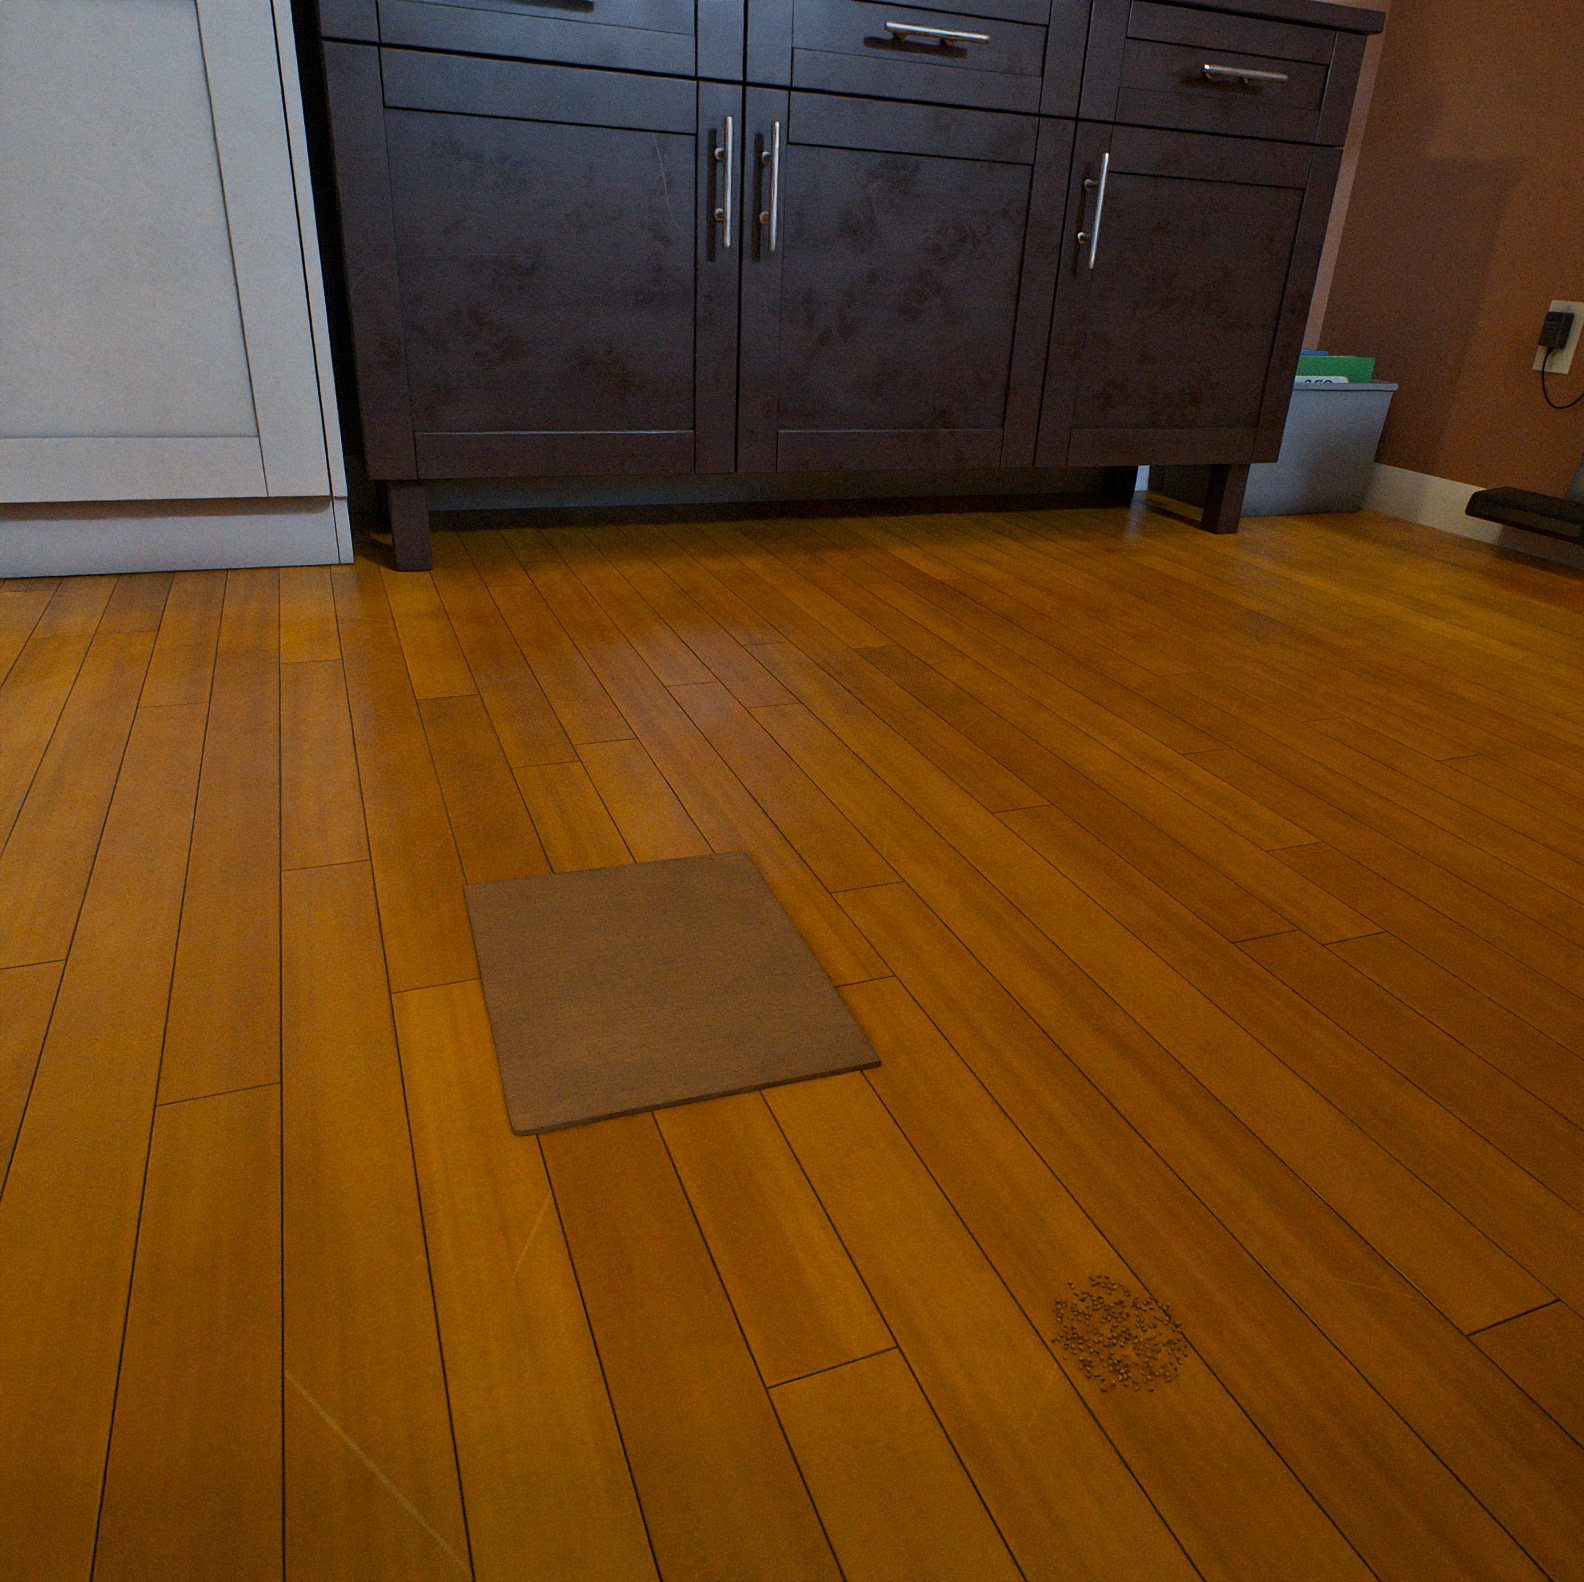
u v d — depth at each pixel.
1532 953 0.876
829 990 0.777
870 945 0.837
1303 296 1.960
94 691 1.184
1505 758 1.227
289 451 1.494
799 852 0.957
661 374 1.626
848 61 1.545
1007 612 1.617
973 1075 0.712
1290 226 1.904
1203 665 1.453
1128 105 1.713
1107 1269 0.582
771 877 0.917
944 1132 0.665
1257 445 2.050
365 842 0.933
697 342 1.620
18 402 1.373
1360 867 0.986
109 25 1.267
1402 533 2.246
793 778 1.086
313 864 0.897
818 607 1.590
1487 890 0.961
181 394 1.431
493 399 1.558
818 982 0.784
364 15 1.333
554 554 1.766
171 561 1.568
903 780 1.095
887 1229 0.597
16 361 1.357
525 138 1.448
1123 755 1.178
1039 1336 0.545
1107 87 1.690
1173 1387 0.523
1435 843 1.035
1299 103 1.821
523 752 1.106
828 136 1.574
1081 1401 0.514
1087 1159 0.651
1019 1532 0.460
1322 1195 0.636
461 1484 0.466
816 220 1.620
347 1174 0.612
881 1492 0.472
